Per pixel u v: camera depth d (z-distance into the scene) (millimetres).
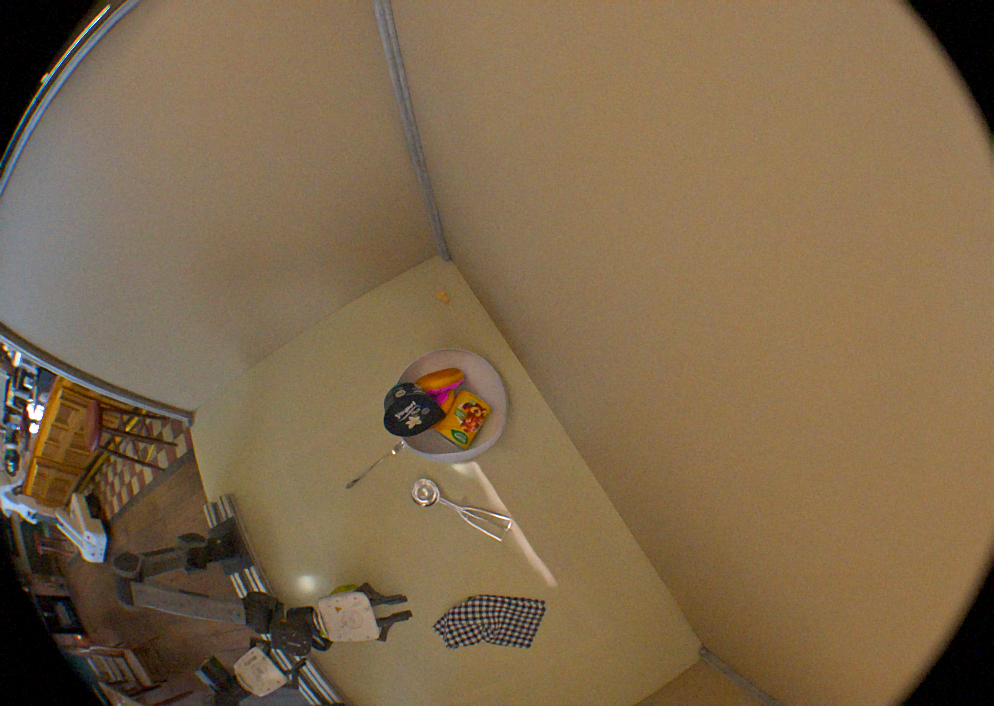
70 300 216
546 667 513
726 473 226
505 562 613
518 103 222
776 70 61
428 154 525
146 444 1515
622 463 464
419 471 683
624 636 533
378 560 610
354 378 758
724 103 92
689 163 131
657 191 163
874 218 58
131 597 162
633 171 170
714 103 97
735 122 94
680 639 514
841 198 69
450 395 649
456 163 429
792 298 115
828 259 87
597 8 104
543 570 605
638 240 203
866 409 88
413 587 590
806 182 80
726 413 200
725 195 123
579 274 304
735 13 55
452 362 722
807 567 145
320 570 593
